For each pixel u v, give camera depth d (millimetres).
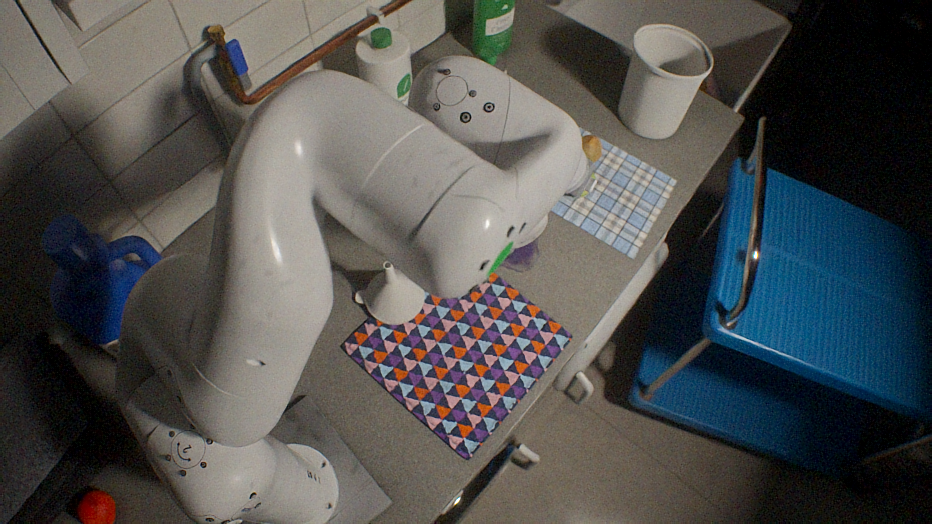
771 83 2397
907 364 925
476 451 695
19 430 542
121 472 662
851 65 2531
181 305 353
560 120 369
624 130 985
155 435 388
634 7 1573
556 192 358
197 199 861
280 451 490
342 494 654
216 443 389
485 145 372
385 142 295
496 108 369
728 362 1483
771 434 1367
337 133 298
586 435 1569
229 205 282
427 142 299
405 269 306
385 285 753
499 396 730
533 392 736
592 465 1522
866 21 2641
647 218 882
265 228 283
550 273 831
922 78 2515
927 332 960
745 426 1383
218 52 684
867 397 924
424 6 1025
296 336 311
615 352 1704
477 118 371
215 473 376
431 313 792
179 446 382
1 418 548
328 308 330
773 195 1143
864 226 1104
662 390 1445
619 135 978
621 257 845
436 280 295
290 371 334
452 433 704
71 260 535
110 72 595
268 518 503
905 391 895
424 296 806
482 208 283
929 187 2092
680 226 1952
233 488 379
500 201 289
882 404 919
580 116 1001
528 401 730
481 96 373
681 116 932
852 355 941
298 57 854
